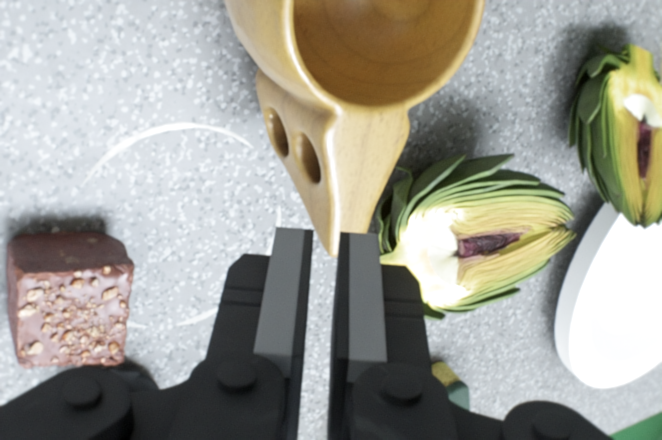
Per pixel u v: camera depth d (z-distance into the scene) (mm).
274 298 109
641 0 436
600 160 406
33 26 274
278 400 88
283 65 255
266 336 101
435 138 403
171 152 331
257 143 351
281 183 368
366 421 86
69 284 299
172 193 340
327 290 415
